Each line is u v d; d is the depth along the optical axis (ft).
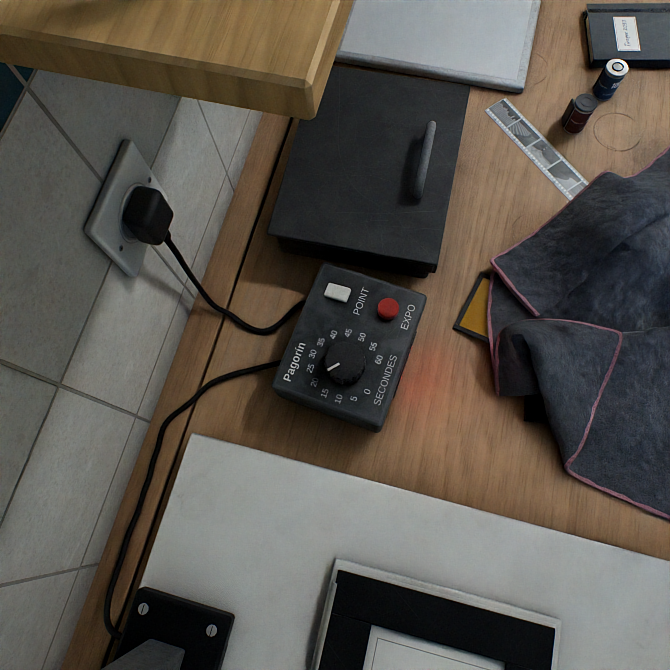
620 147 2.214
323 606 1.663
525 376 1.844
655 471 1.804
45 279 1.218
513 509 1.803
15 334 1.164
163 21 0.637
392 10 2.442
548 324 1.875
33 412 1.286
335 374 1.727
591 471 1.816
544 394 1.802
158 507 1.874
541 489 1.819
